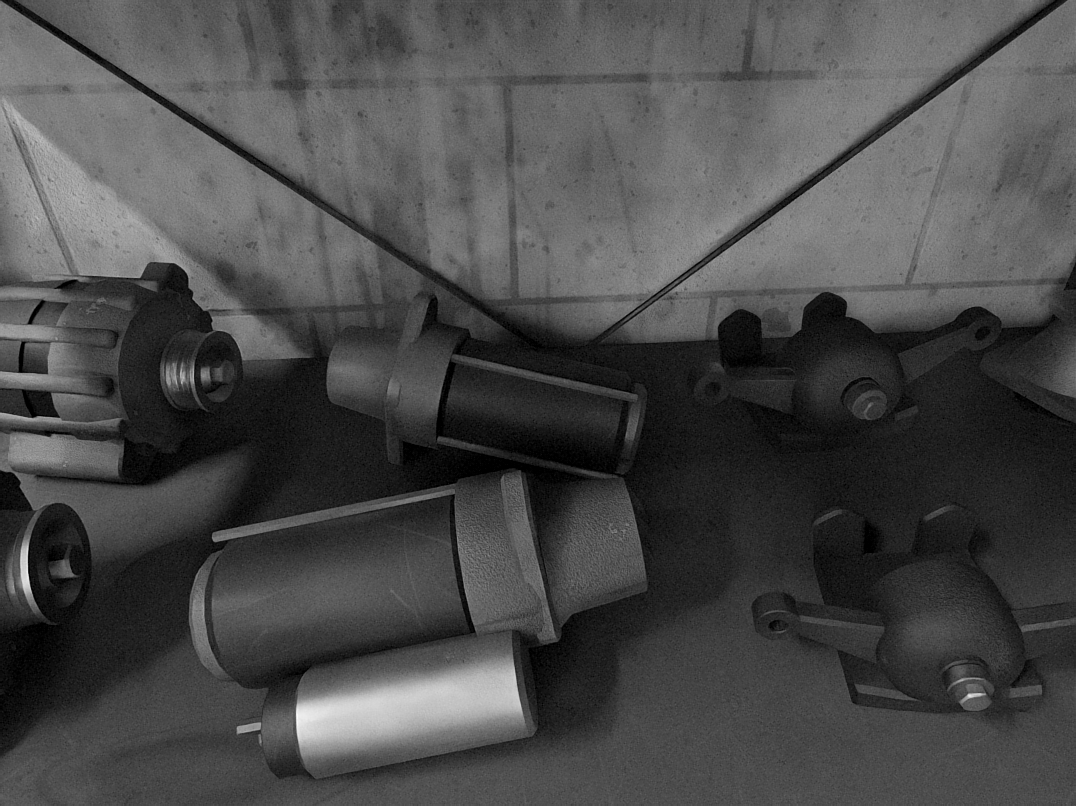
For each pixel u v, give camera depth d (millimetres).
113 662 381
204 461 531
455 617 325
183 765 332
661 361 655
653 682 368
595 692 363
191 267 631
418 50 548
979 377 627
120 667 378
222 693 364
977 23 569
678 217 640
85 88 545
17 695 364
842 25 562
